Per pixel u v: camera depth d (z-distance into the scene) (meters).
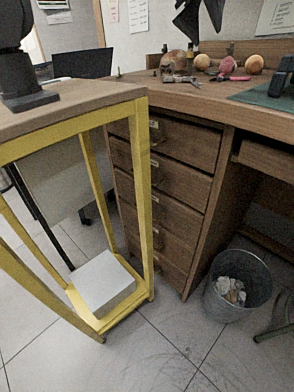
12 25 0.211
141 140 0.333
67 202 0.818
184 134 0.385
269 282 0.653
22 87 0.260
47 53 1.766
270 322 0.766
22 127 0.197
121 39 1.023
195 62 0.521
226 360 0.680
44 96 0.240
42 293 0.351
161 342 0.752
